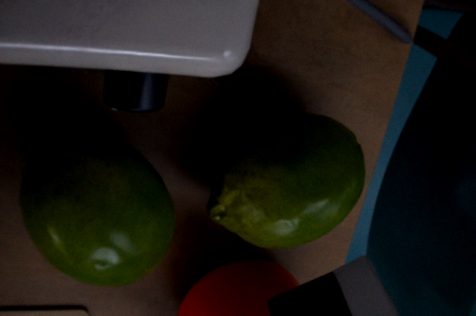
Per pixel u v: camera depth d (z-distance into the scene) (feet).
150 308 0.930
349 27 0.847
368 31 0.861
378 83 0.908
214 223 0.907
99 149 0.654
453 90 1.443
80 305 0.879
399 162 1.588
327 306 0.225
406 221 1.506
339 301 0.225
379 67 0.896
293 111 0.874
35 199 0.632
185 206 0.875
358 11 0.840
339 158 0.743
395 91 0.926
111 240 0.646
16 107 0.715
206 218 0.897
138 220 0.663
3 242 0.786
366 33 0.861
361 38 0.862
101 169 0.642
